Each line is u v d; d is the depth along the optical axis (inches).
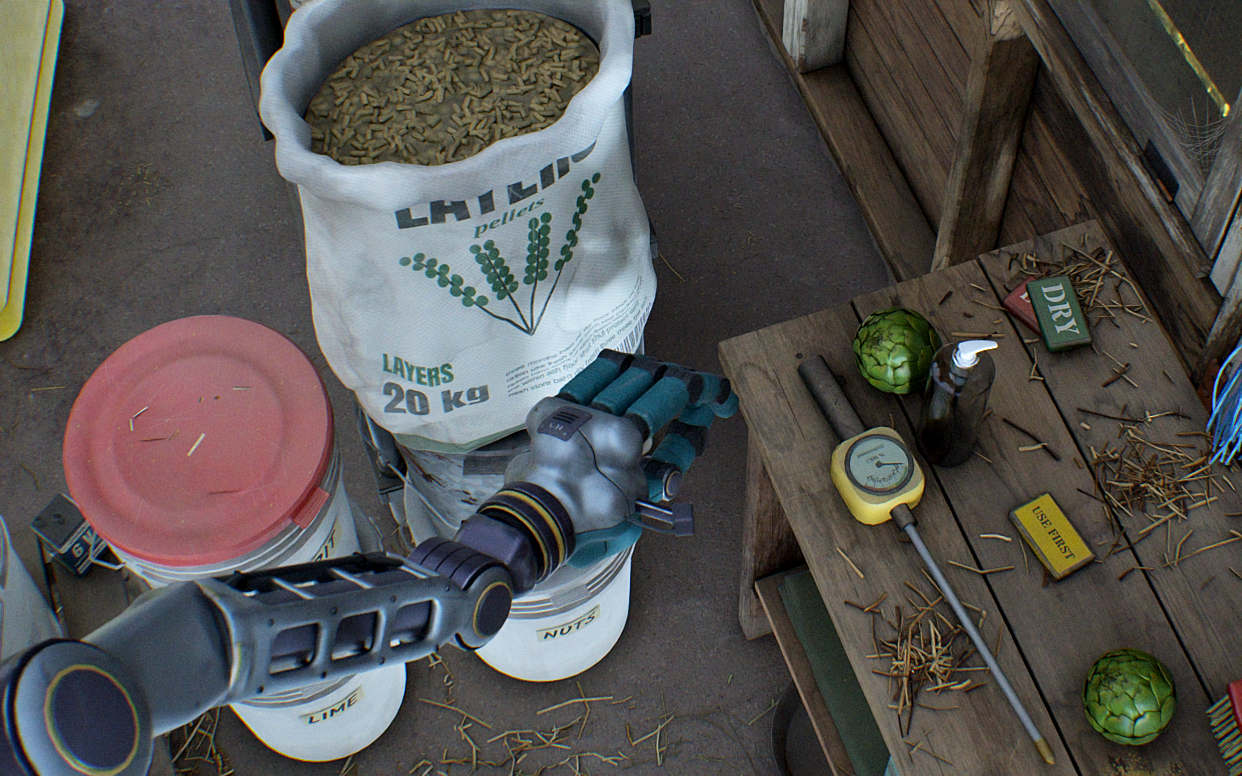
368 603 48.06
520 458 58.96
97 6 128.72
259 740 95.86
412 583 49.97
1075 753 66.65
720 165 121.09
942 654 69.07
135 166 119.74
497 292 65.29
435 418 69.80
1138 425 75.49
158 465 72.80
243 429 74.01
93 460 72.78
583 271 68.20
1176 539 72.27
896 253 115.25
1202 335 82.93
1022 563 71.51
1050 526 71.91
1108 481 73.67
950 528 72.39
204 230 116.67
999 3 86.76
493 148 58.90
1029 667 68.93
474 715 97.44
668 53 126.98
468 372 68.04
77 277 114.08
